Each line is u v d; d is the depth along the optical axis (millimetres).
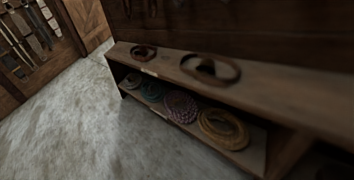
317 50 266
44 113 1287
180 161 573
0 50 1374
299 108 243
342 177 293
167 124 720
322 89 251
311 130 220
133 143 715
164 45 583
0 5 1350
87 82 1415
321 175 310
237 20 339
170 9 469
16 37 1501
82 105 1146
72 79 1616
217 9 360
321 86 255
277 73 307
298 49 285
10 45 1419
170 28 512
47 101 1446
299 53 287
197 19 415
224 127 482
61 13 1654
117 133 800
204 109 539
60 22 1814
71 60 2021
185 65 449
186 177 526
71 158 795
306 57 283
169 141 651
